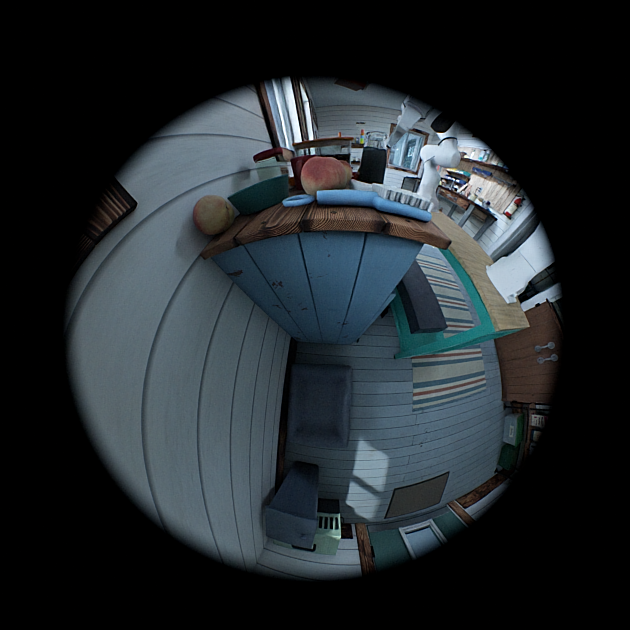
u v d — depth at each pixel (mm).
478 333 174
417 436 501
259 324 412
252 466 276
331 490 438
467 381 527
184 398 133
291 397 637
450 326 731
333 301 319
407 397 632
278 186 139
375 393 688
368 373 745
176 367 129
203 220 107
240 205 150
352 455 545
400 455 473
